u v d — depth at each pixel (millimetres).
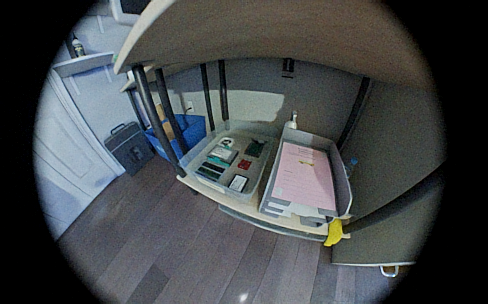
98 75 321
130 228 380
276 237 424
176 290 201
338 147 505
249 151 624
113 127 581
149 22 52
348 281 156
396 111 154
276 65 481
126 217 426
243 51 325
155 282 203
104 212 394
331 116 507
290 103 592
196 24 90
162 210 523
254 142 693
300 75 461
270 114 698
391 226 105
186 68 643
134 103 670
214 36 151
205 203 590
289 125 541
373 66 117
